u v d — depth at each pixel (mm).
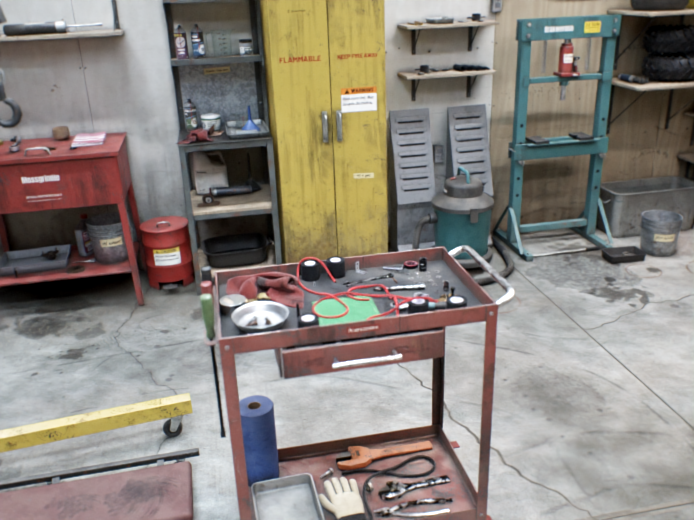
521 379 3031
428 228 4387
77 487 2347
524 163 4167
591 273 4050
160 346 3425
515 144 4196
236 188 4043
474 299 1936
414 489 2212
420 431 2451
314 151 3808
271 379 3106
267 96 4026
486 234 4043
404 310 1888
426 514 2092
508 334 3410
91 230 3833
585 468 2479
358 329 1755
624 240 4517
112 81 3889
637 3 4062
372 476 2220
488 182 4357
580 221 4492
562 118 4519
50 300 3976
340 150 3836
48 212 4086
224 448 2660
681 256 4236
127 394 3035
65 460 2628
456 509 2123
